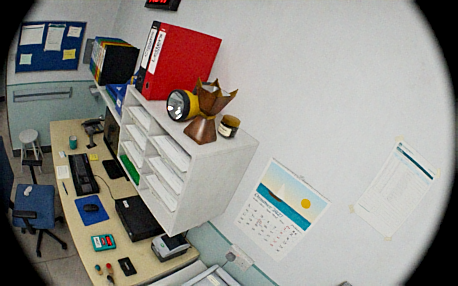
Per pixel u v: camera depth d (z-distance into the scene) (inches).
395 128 19.46
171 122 28.47
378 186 21.27
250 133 34.48
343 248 24.43
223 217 40.39
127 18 66.49
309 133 27.80
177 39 29.31
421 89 16.20
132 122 39.96
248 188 35.68
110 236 38.97
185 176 26.31
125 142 39.81
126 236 42.06
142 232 41.46
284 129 30.37
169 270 39.73
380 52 19.47
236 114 36.02
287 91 29.42
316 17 24.57
